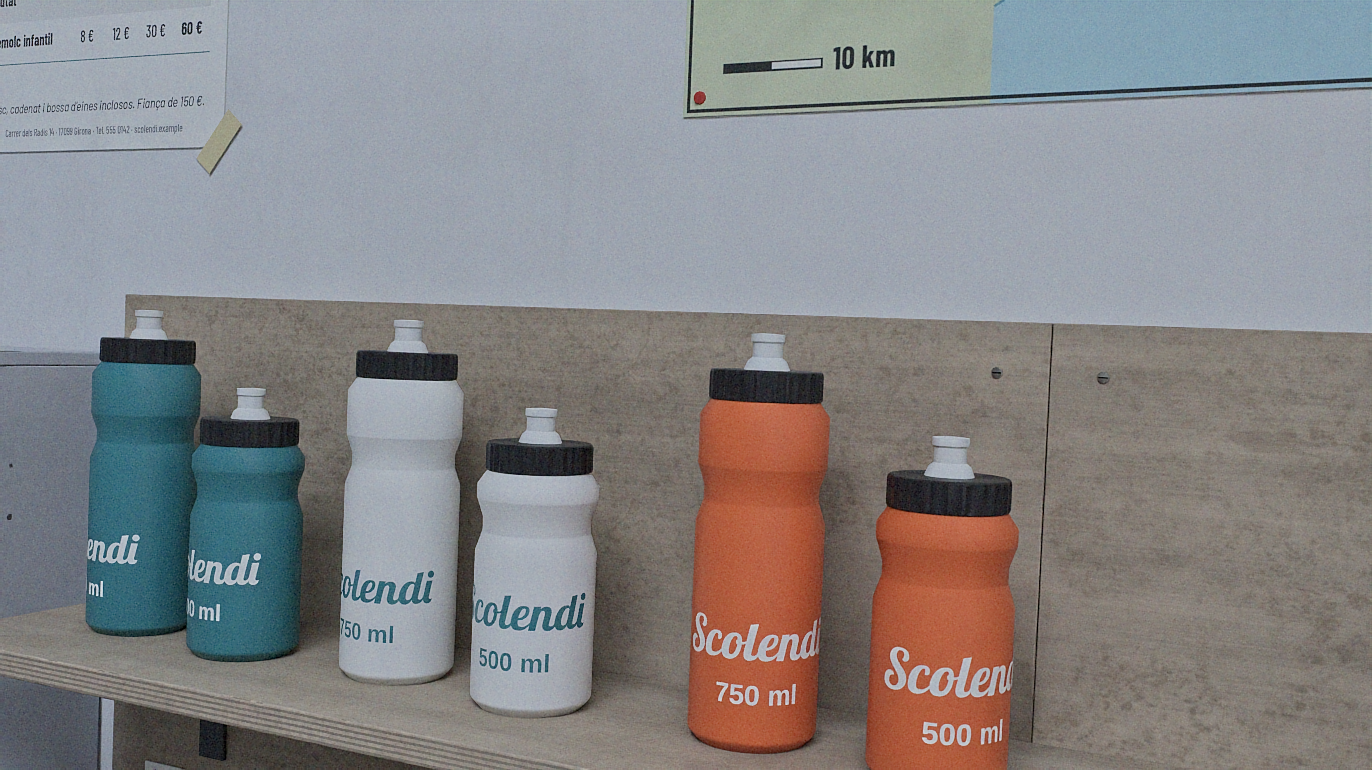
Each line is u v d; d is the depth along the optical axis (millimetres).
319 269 1031
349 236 1018
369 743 763
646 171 907
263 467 885
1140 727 756
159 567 949
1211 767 740
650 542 891
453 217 976
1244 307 745
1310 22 728
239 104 1064
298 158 1039
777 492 733
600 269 923
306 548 1019
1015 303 800
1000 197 803
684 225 895
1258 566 729
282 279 1047
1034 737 782
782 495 733
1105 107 777
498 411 942
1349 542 709
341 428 1003
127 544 941
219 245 1075
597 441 907
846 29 842
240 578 882
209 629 885
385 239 1003
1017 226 799
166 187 1100
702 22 886
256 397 908
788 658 735
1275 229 738
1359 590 708
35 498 1068
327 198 1027
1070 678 773
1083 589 769
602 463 906
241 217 1065
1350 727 710
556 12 936
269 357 1033
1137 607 756
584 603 799
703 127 888
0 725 1051
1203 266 754
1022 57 795
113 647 916
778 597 731
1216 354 737
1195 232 756
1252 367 729
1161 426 750
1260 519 728
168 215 1099
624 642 900
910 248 828
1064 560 774
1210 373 738
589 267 927
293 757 1026
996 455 790
